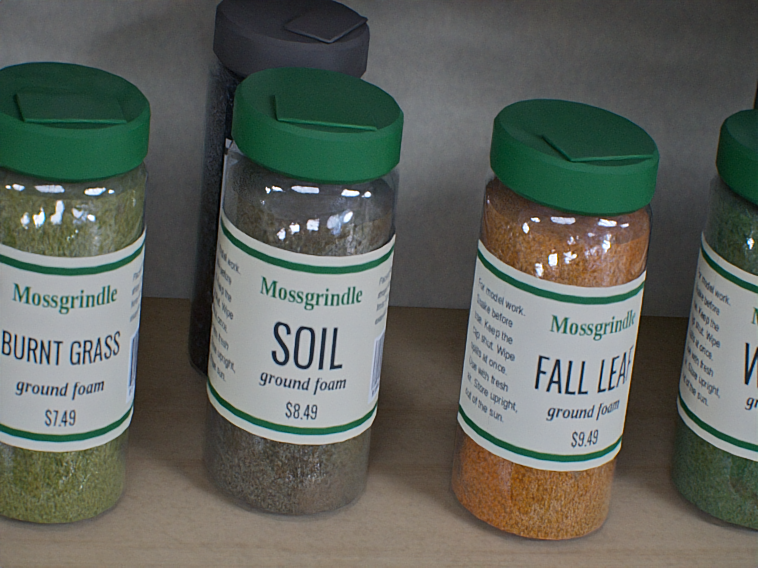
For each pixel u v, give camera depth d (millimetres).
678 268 1125
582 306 879
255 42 939
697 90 1096
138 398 975
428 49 1057
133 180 850
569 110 915
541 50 1071
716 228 929
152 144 1041
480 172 1084
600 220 892
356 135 857
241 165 902
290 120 855
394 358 1045
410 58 1057
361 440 910
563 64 1075
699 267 945
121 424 874
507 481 906
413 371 1036
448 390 1025
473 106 1072
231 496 914
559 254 874
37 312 837
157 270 1062
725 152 921
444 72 1063
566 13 1067
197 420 965
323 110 868
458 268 1097
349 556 887
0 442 858
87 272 836
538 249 876
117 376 863
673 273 1126
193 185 1052
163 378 994
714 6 1084
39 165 821
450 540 909
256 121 861
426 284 1096
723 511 945
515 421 897
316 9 974
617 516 945
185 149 1046
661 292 1128
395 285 1093
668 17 1080
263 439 892
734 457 937
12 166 824
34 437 852
